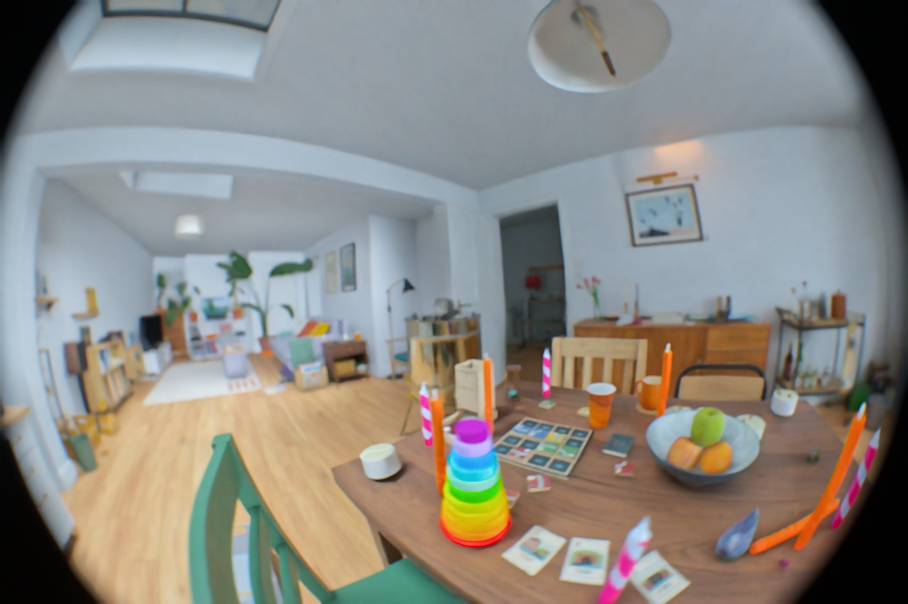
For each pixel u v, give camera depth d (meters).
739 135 1.155
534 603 0.184
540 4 0.691
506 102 1.473
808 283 0.847
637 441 0.513
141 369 2.304
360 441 1.849
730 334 1.169
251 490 0.289
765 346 0.960
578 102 1.398
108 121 0.559
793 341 0.950
